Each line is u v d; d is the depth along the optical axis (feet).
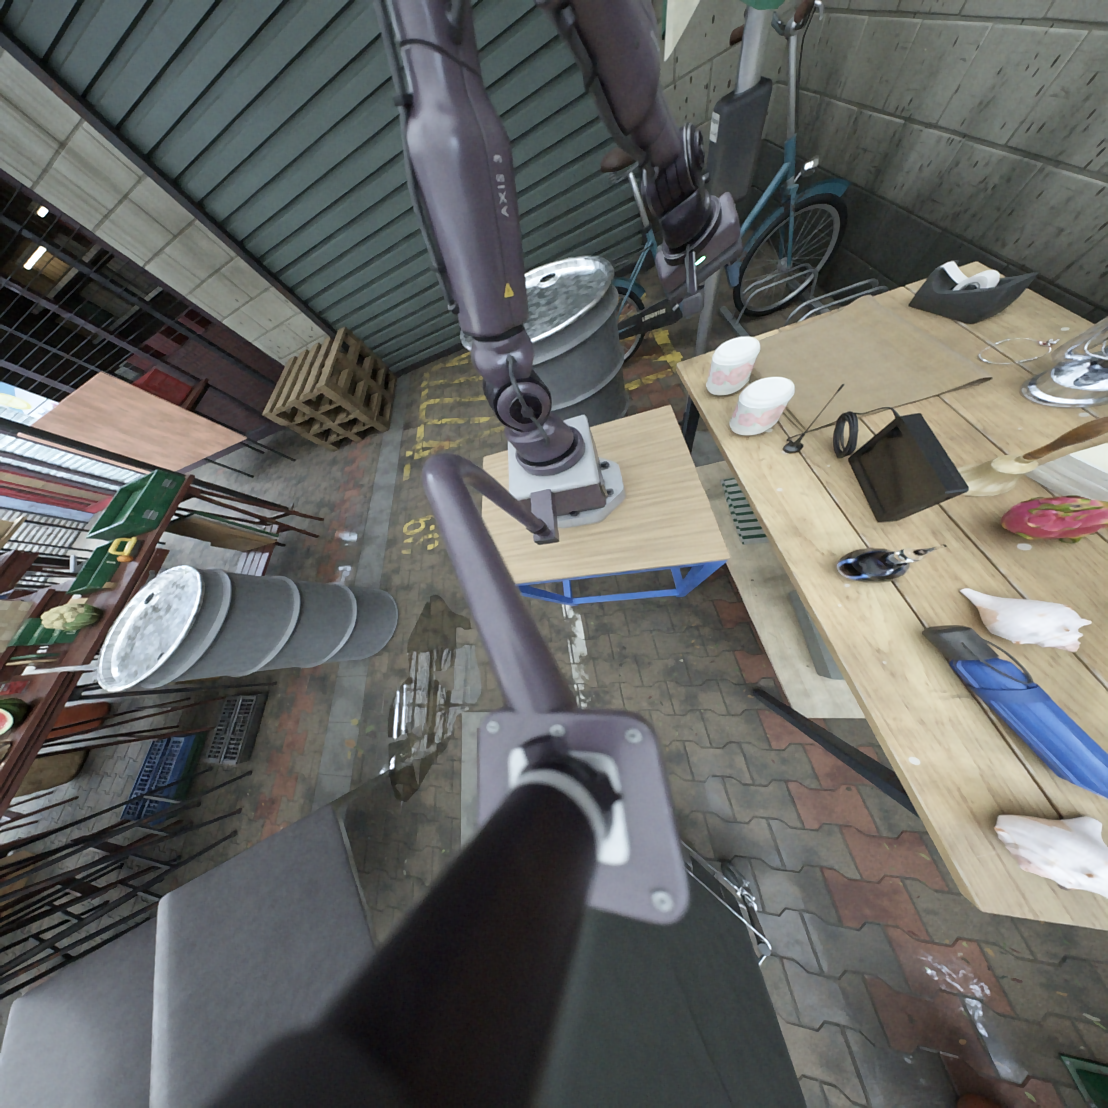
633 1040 1.369
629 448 2.148
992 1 2.715
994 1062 2.116
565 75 4.870
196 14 4.141
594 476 1.467
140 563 4.823
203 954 2.307
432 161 0.582
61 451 11.853
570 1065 1.220
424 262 7.063
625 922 1.876
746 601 3.119
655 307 5.177
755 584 3.153
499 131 0.586
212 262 6.644
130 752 7.003
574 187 6.113
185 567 3.661
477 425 7.326
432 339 8.877
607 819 0.250
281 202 5.929
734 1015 1.682
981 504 1.403
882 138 3.810
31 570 7.216
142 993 2.715
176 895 2.452
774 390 1.643
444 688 4.796
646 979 1.627
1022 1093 2.040
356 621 4.895
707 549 1.675
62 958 4.389
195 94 4.723
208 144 5.196
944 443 1.553
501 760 0.301
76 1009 2.549
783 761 3.097
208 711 6.606
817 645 2.615
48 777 6.983
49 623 4.092
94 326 7.671
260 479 10.621
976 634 1.145
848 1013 2.391
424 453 7.642
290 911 2.749
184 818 5.623
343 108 4.960
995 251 3.136
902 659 1.289
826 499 1.644
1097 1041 2.023
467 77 0.528
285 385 8.055
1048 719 1.003
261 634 3.728
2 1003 5.397
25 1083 2.269
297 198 5.929
